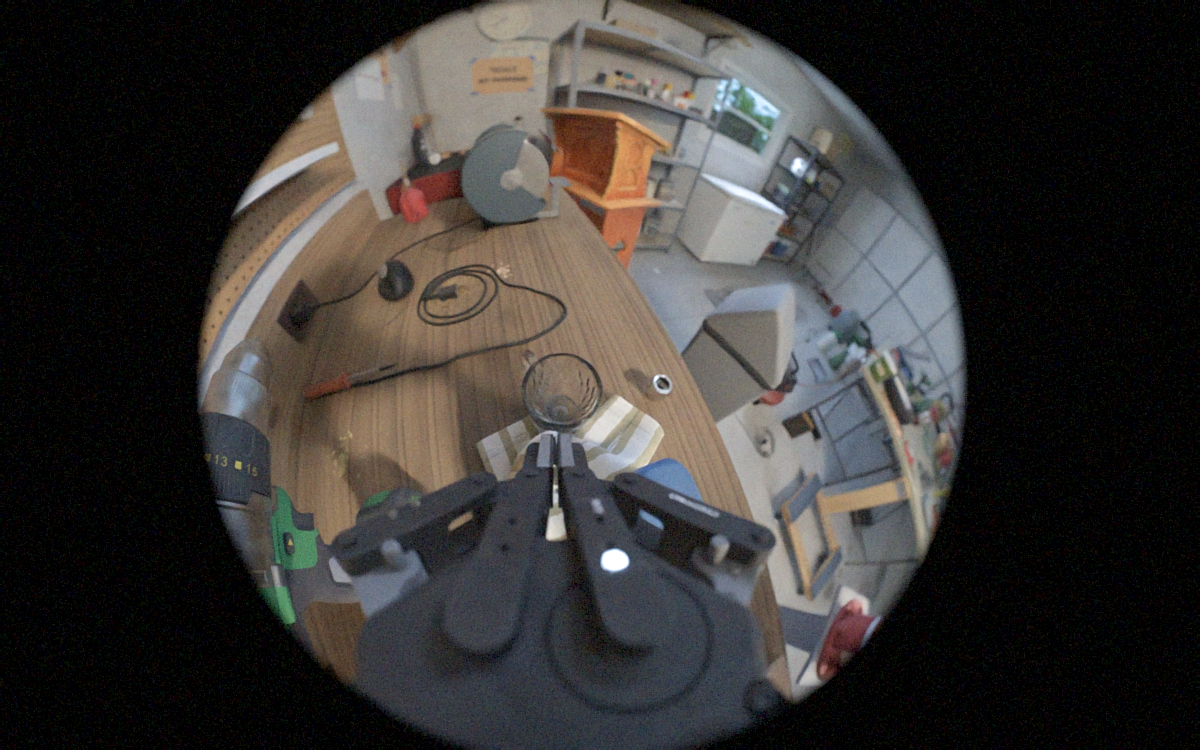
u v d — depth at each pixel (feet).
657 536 0.239
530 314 1.120
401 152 2.017
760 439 4.114
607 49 2.131
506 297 1.165
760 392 2.390
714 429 0.924
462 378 0.916
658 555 0.211
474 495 0.213
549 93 3.049
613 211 2.966
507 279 1.238
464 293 1.158
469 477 0.244
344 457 0.665
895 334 5.268
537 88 2.871
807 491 3.150
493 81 2.436
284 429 0.588
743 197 4.787
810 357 5.723
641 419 0.875
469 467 0.753
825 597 2.209
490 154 0.895
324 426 0.701
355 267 1.259
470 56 1.707
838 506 2.810
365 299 1.092
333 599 0.173
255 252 0.363
